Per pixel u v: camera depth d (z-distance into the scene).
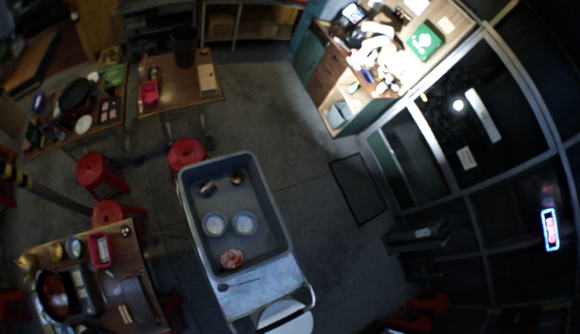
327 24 2.029
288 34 2.763
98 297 0.599
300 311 0.774
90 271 0.635
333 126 2.424
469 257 1.553
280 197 1.997
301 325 0.982
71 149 1.028
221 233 0.856
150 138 1.728
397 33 1.683
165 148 1.756
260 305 0.820
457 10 1.042
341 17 2.119
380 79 1.898
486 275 1.351
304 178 2.171
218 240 0.875
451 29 1.183
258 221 0.978
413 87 1.842
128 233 0.806
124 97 1.062
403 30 1.609
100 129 0.925
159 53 1.978
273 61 2.738
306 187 2.138
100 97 0.978
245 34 2.438
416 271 2.219
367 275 1.979
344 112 2.478
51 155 1.154
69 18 1.652
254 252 0.912
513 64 0.835
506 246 1.163
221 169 0.963
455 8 1.047
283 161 2.161
